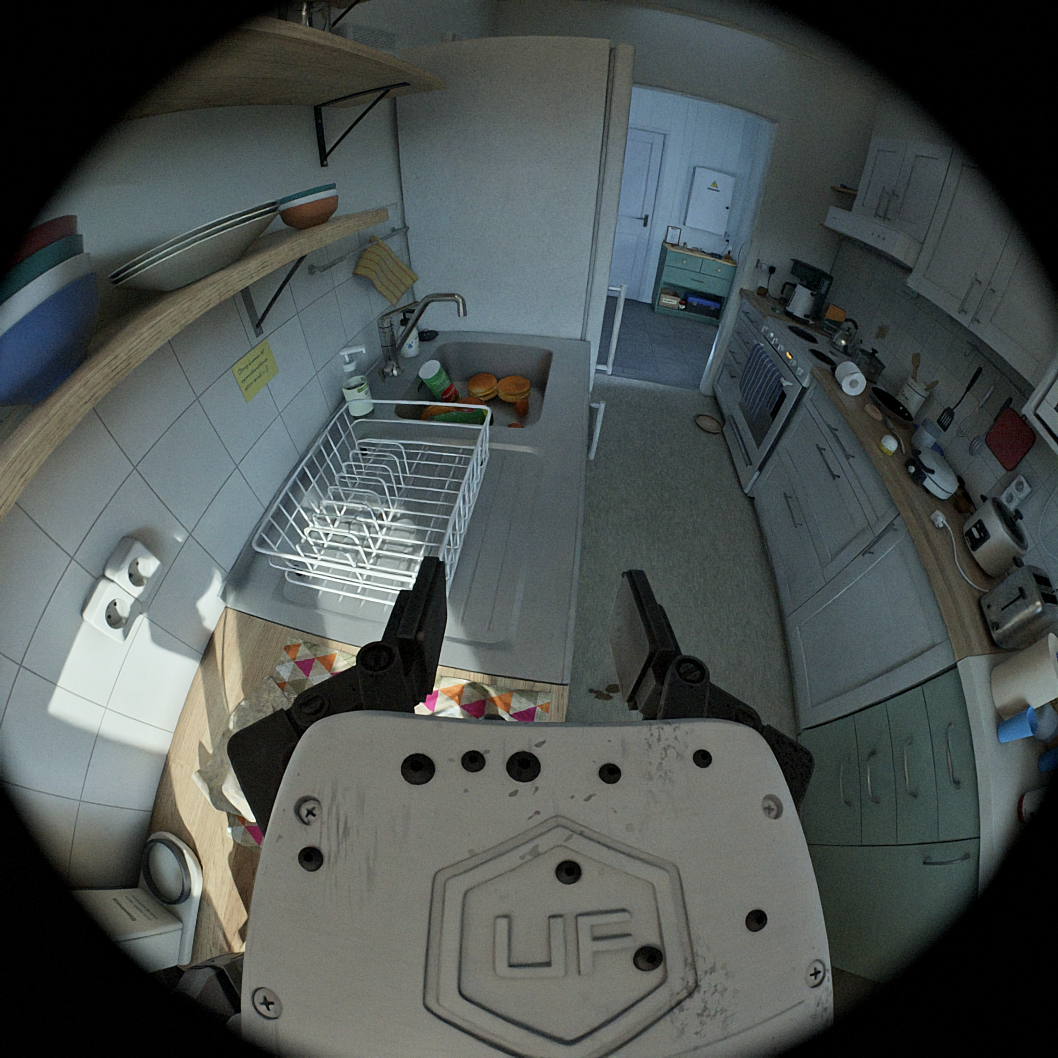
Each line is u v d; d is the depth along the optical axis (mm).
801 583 1340
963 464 851
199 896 237
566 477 741
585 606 1556
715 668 1383
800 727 1181
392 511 657
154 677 367
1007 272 335
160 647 385
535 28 825
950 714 487
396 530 660
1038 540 483
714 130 2108
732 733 63
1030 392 472
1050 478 429
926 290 718
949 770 407
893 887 395
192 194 265
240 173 323
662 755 60
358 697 85
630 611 121
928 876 315
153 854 245
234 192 334
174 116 153
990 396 670
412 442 769
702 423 2377
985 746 334
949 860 286
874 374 1233
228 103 204
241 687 457
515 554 637
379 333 868
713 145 2248
